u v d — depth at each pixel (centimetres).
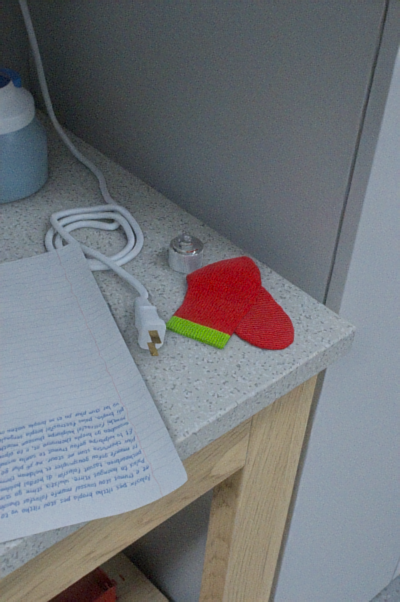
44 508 63.2
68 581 75.2
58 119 109.1
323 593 130.7
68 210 90.0
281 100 80.0
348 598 141.4
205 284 82.2
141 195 94.1
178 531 129.7
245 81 82.4
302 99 78.0
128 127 99.0
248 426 83.0
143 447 67.5
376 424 108.8
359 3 69.6
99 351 75.5
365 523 126.8
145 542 139.8
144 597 135.2
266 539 101.1
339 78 74.0
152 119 95.1
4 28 104.3
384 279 88.8
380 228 82.4
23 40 107.0
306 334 79.4
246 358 76.5
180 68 88.5
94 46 97.6
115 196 93.7
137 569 138.8
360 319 89.8
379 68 70.9
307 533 112.4
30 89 111.5
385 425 111.1
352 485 114.5
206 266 83.8
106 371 73.7
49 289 81.4
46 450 67.1
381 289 89.5
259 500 93.8
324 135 77.8
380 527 132.9
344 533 122.6
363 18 69.9
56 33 102.0
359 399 100.8
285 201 84.9
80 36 98.8
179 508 82.1
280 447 90.4
